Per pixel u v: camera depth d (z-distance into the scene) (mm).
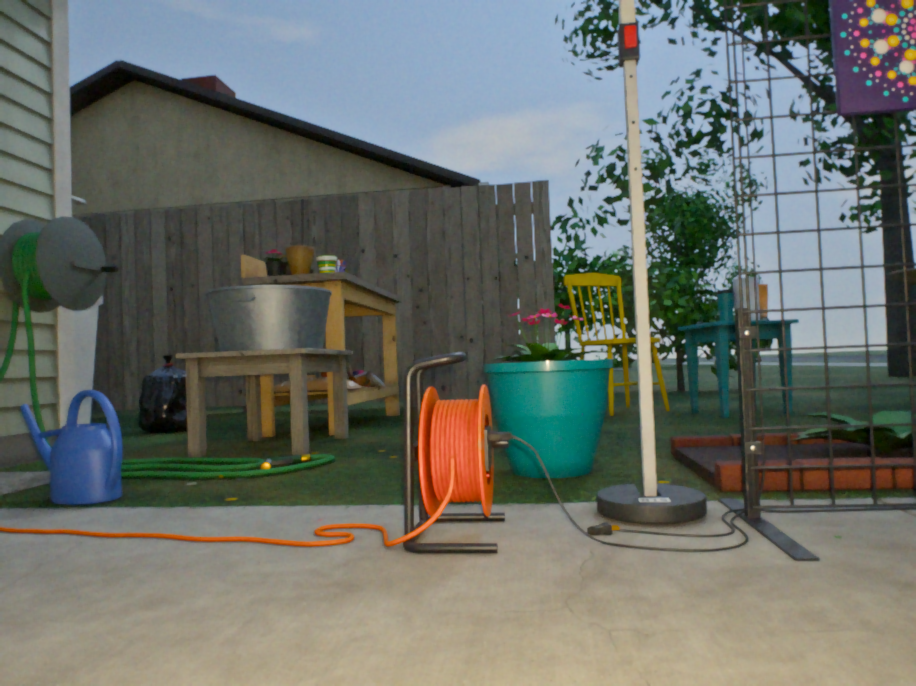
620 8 1324
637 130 1314
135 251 5478
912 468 1430
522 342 5036
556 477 1748
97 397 1659
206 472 1963
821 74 1201
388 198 5198
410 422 1151
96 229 5526
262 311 2513
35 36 2665
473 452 1100
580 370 1700
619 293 4101
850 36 1173
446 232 5131
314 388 3234
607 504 1261
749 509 1213
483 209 5097
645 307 1305
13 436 2463
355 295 3382
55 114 2737
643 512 1205
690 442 2012
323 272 3259
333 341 3140
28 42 2619
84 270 2549
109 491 1649
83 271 2543
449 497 1101
